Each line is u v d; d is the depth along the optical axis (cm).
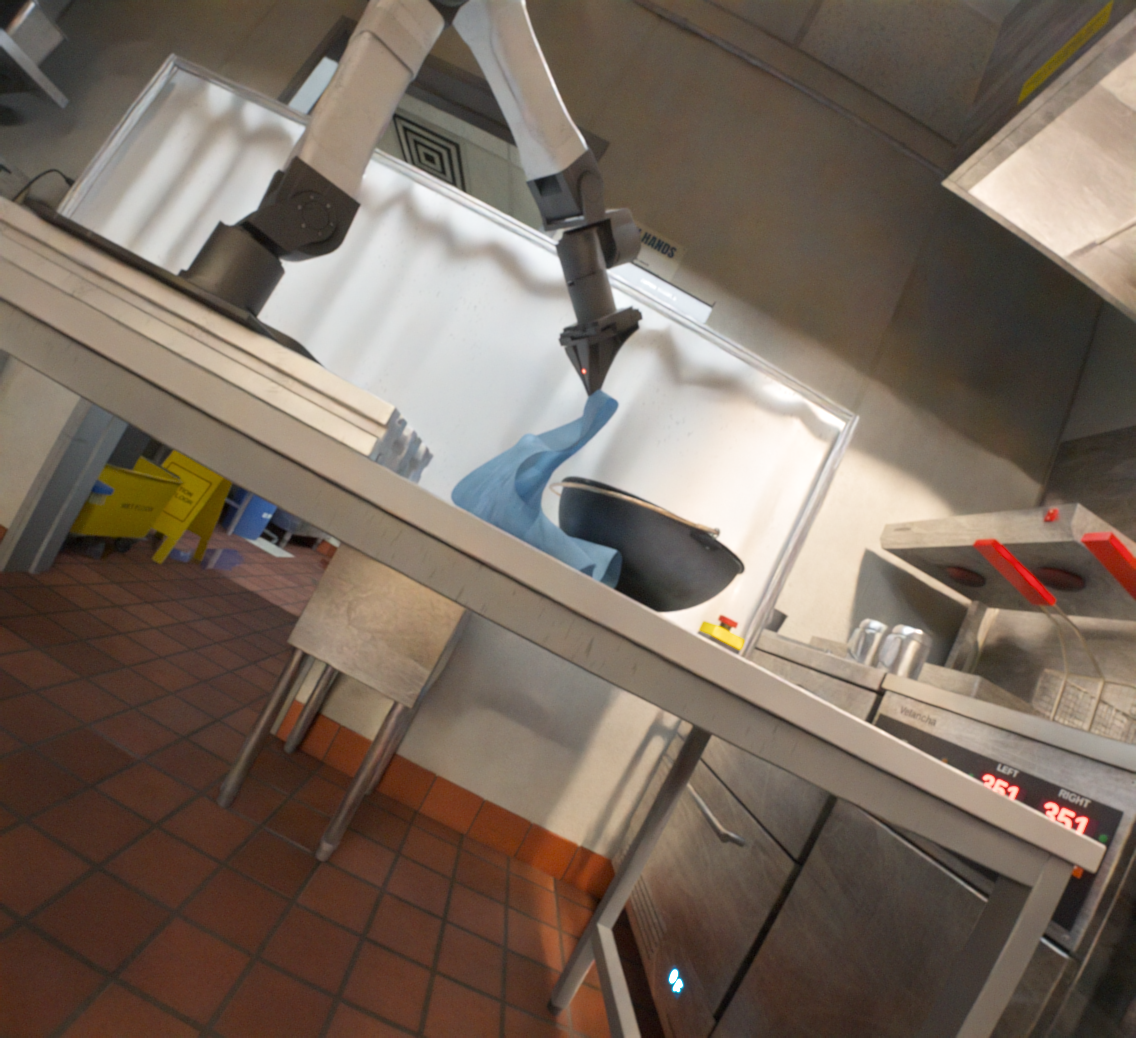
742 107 169.7
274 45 159.2
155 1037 57.9
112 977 62.0
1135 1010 36.6
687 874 108.8
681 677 34.9
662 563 69.3
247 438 33.2
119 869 78.6
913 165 173.5
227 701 148.5
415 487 33.0
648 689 34.6
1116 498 140.3
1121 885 42.5
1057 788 51.0
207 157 105.4
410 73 44.0
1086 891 43.4
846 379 165.8
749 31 172.3
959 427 167.9
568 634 34.4
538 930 121.3
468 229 111.0
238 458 33.1
